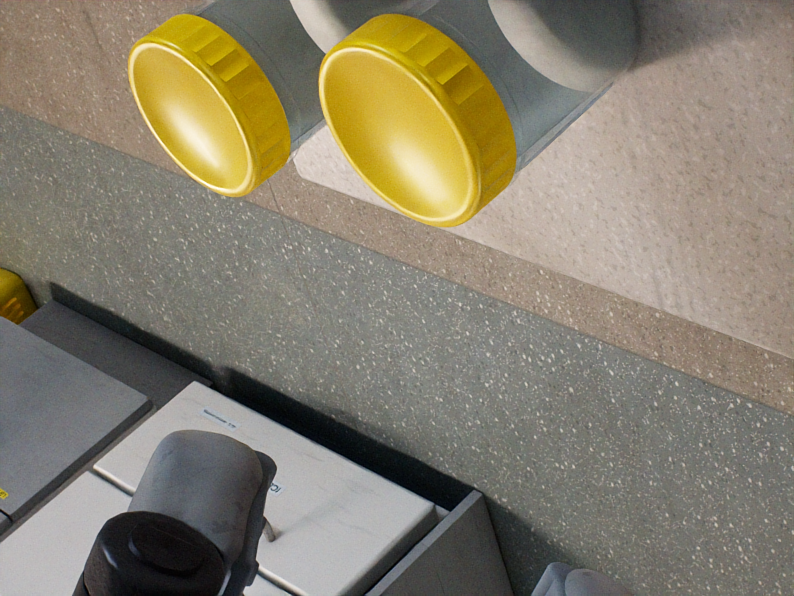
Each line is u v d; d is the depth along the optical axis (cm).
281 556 240.3
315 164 49.7
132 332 300.4
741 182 36.9
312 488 249.7
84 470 271.7
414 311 223.0
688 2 34.7
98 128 258.0
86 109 256.8
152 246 270.8
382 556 236.0
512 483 233.2
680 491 203.7
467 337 217.3
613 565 227.1
